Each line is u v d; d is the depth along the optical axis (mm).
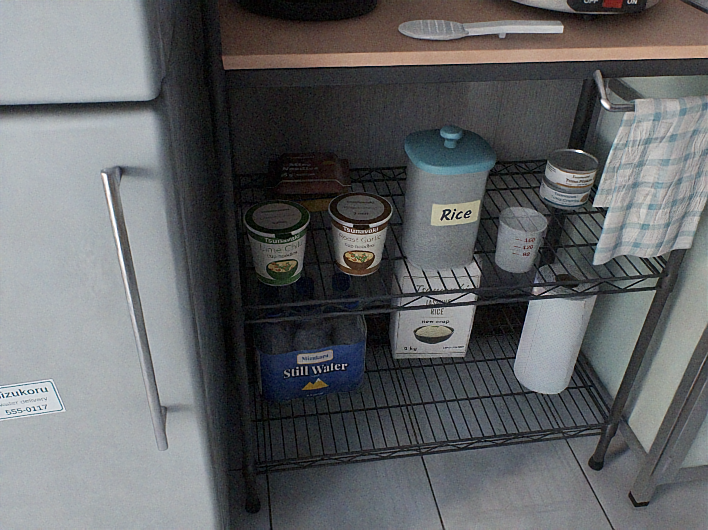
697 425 1083
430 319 1278
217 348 1139
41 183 575
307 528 1178
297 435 1342
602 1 821
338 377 1208
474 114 1269
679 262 1013
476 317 1455
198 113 1064
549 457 1320
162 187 596
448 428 1370
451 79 782
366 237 943
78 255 622
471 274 1229
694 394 1048
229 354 1501
